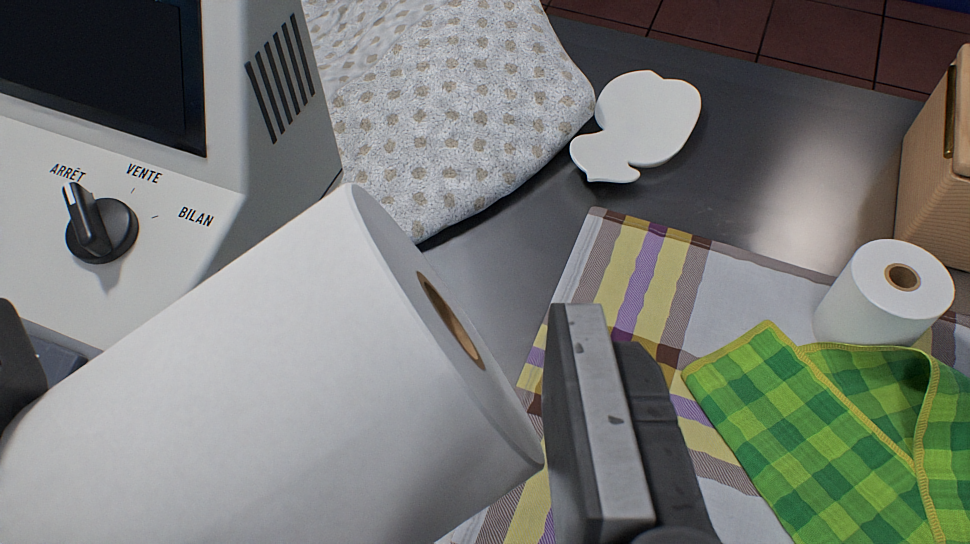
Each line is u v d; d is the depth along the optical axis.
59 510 0.083
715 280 0.432
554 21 0.582
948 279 0.362
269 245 0.093
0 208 0.330
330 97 0.480
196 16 0.287
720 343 0.407
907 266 0.367
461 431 0.082
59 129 0.342
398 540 0.089
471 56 0.471
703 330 0.412
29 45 0.324
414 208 0.442
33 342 0.293
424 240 0.446
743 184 0.479
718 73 0.544
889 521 0.347
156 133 0.321
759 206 0.467
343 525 0.084
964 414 0.361
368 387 0.080
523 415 0.113
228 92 0.299
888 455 0.366
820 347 0.396
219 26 0.287
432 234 0.444
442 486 0.086
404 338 0.080
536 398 0.388
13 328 0.099
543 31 0.493
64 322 0.304
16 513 0.084
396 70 0.477
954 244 0.422
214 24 0.287
